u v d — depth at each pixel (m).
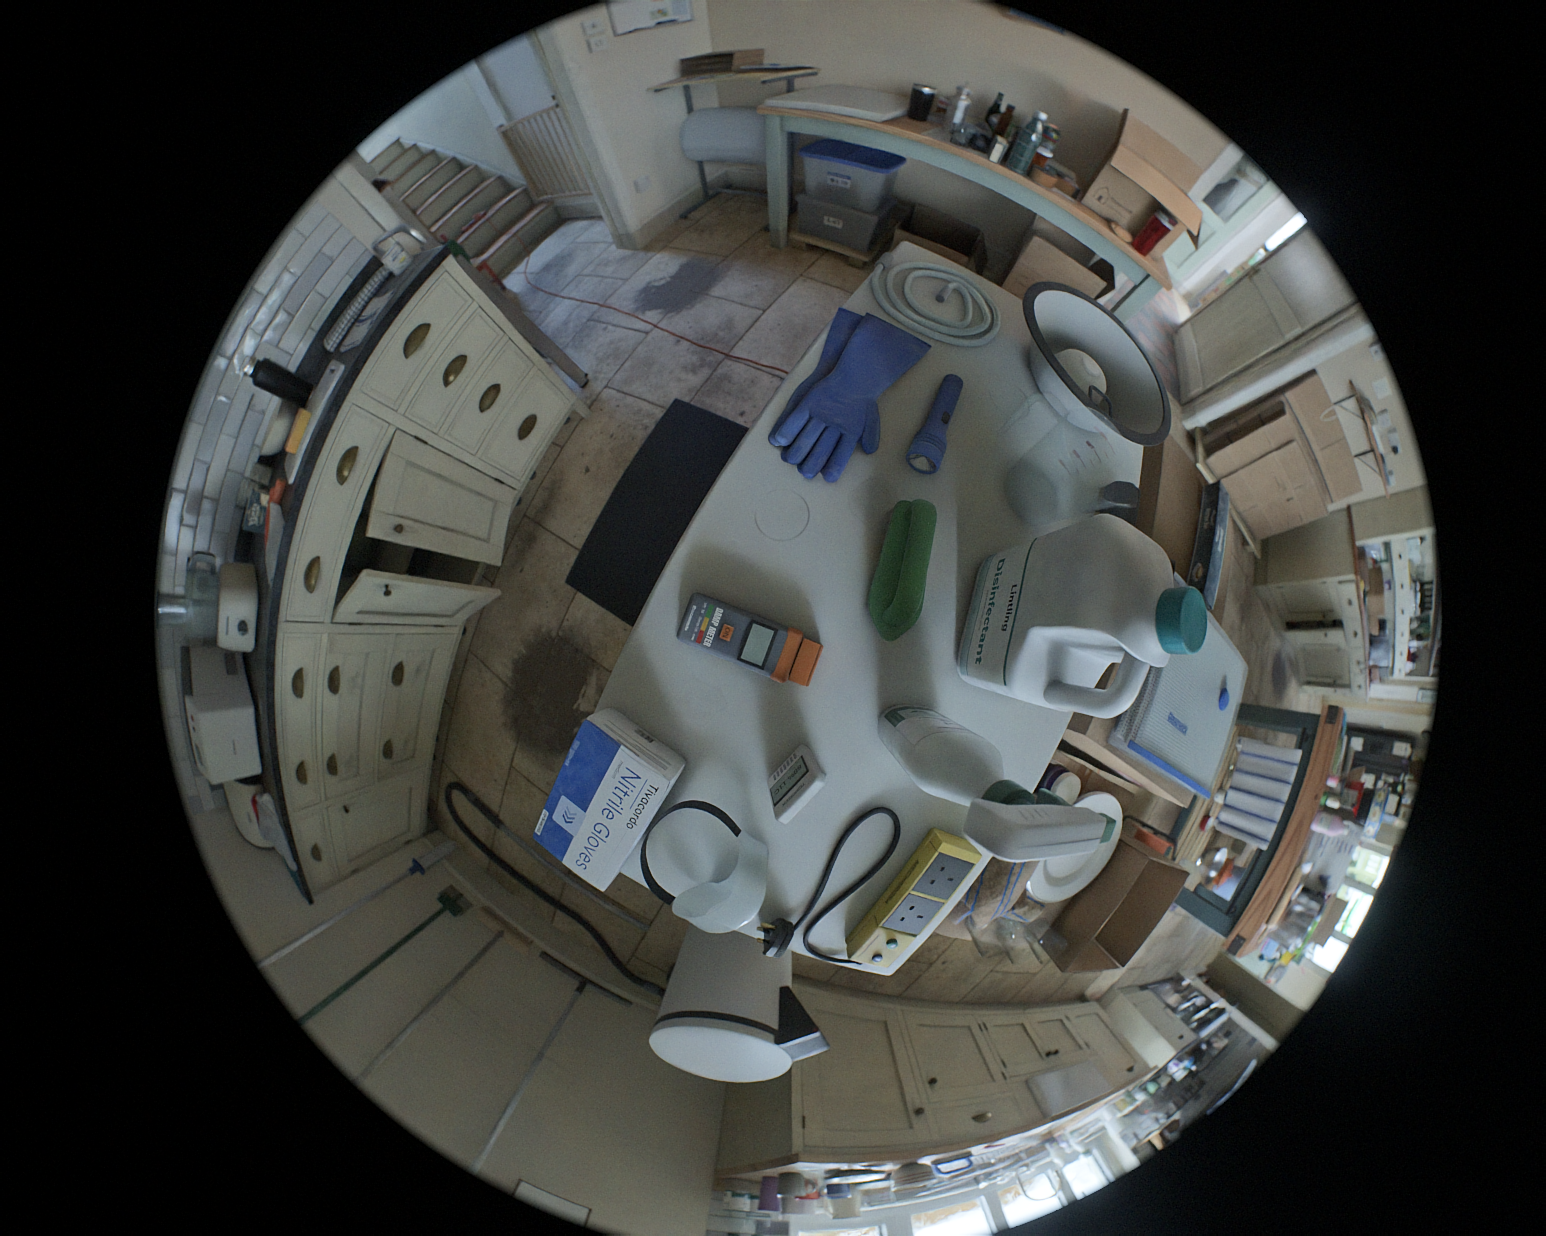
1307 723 0.478
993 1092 0.466
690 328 1.193
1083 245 0.743
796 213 1.232
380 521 0.497
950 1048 0.745
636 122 0.503
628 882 1.118
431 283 0.319
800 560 0.423
